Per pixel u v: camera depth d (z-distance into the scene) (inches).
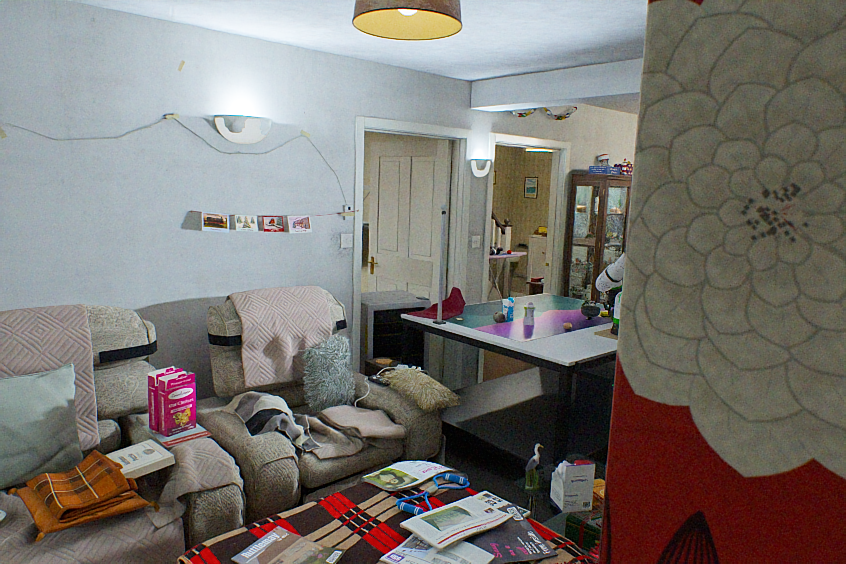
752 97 7.43
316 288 133.32
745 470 7.85
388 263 197.49
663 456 8.68
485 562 73.89
